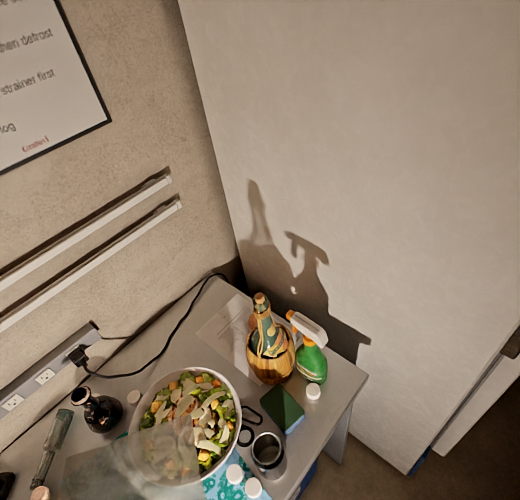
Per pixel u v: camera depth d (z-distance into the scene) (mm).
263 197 895
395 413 1151
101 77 666
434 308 732
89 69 639
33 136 614
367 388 1175
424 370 893
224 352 956
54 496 760
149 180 842
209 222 1066
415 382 955
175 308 1079
